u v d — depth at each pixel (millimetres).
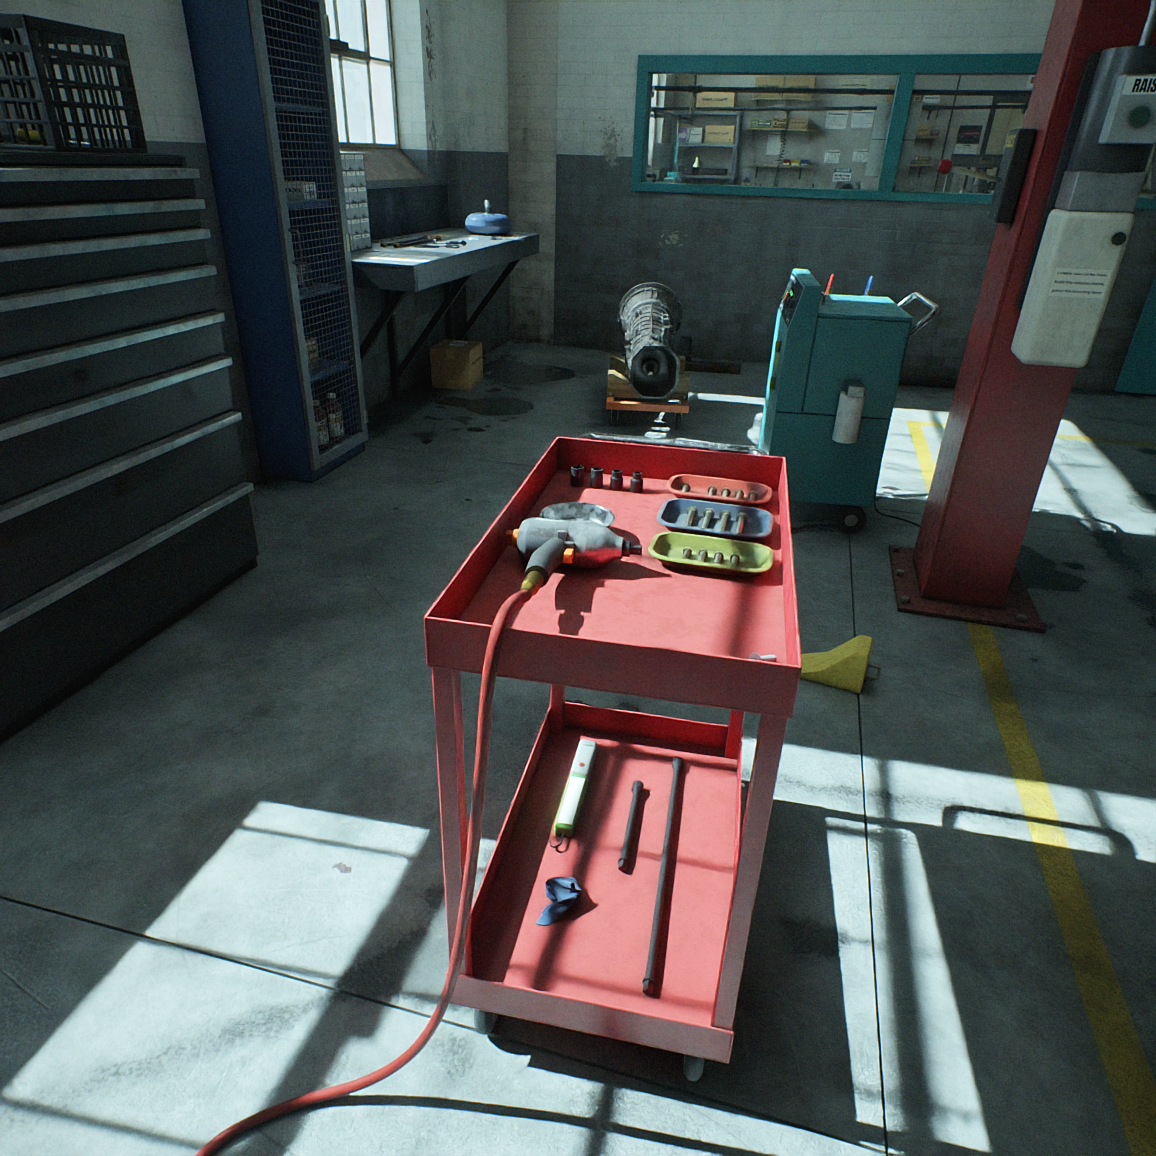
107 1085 1349
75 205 2011
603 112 5771
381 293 4758
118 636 2367
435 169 5188
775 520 1499
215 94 3069
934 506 2900
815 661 2469
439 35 4992
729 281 6035
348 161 3924
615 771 1865
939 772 2091
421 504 3550
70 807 1893
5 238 1873
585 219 6112
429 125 5029
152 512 2421
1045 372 2477
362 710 2243
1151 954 1635
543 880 1581
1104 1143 1321
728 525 1464
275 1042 1416
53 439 2064
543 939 1464
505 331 6544
